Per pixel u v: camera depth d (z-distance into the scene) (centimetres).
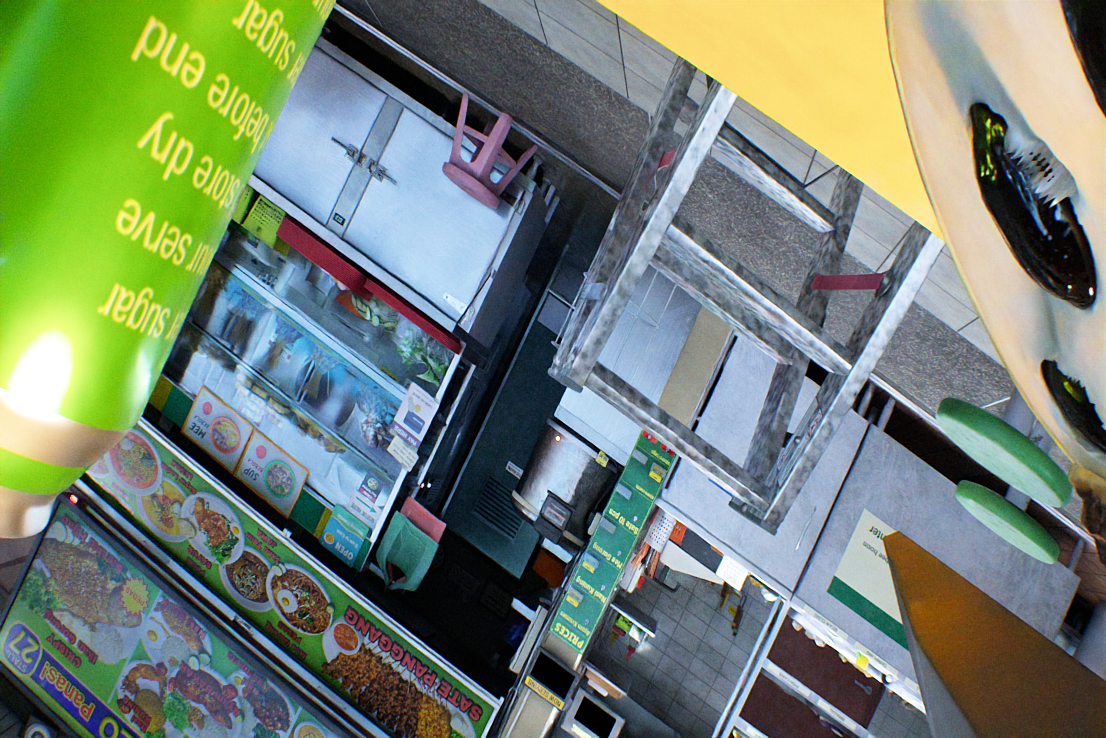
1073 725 6.8
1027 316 11.3
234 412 589.9
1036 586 519.7
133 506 559.0
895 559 9.6
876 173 25.3
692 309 545.5
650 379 545.3
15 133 12.0
